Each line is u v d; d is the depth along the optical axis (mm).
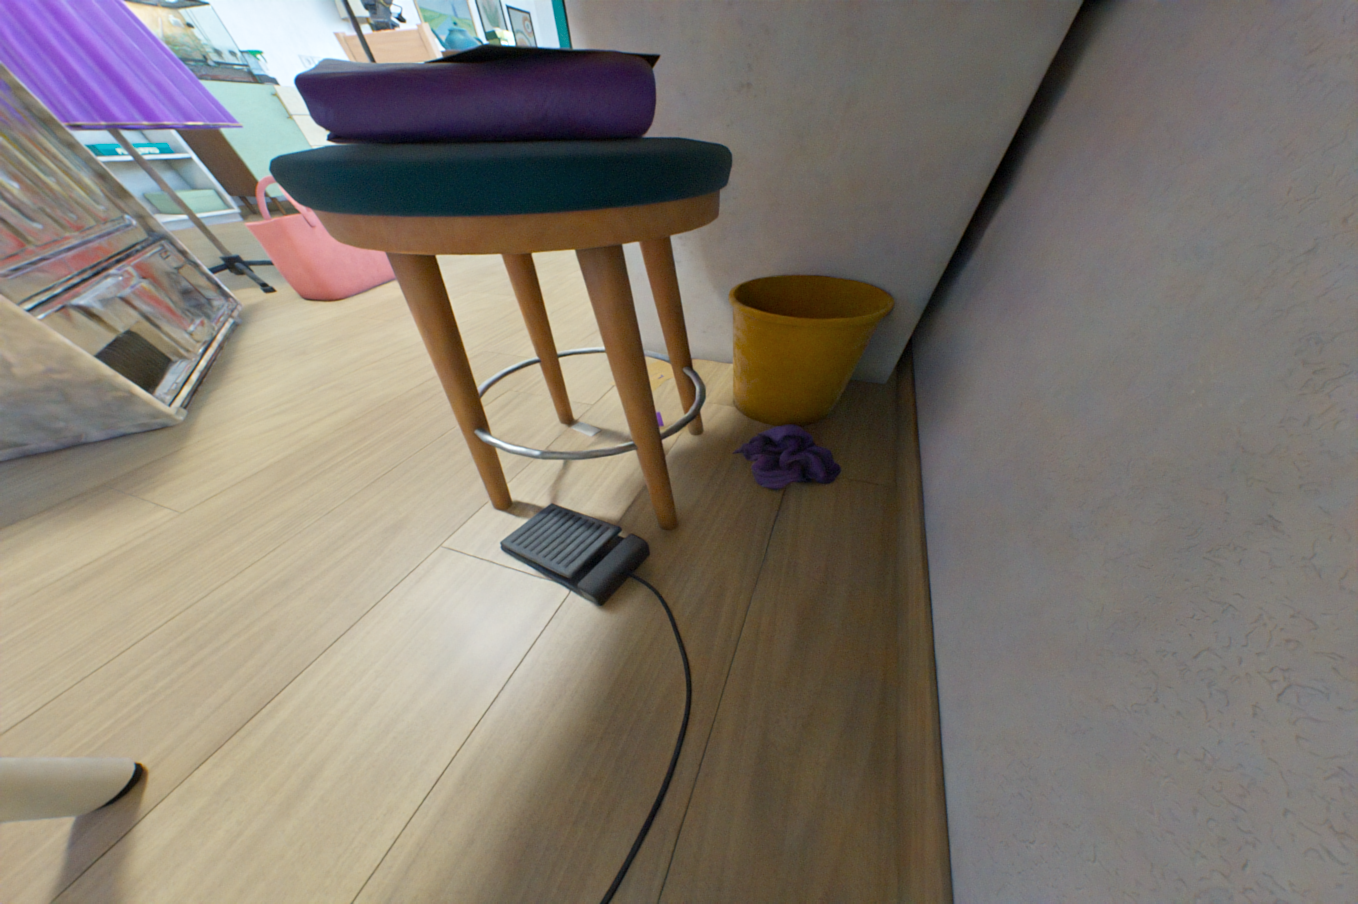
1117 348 246
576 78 198
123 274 782
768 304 708
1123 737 170
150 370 745
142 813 315
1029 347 353
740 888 279
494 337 1047
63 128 844
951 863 247
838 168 574
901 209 588
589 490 593
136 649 417
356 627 432
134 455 676
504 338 1041
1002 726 241
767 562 489
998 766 234
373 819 310
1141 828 153
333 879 286
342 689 384
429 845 299
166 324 809
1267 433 153
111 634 431
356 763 338
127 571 493
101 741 354
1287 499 141
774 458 622
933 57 467
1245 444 160
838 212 616
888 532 523
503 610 445
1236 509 156
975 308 523
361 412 771
